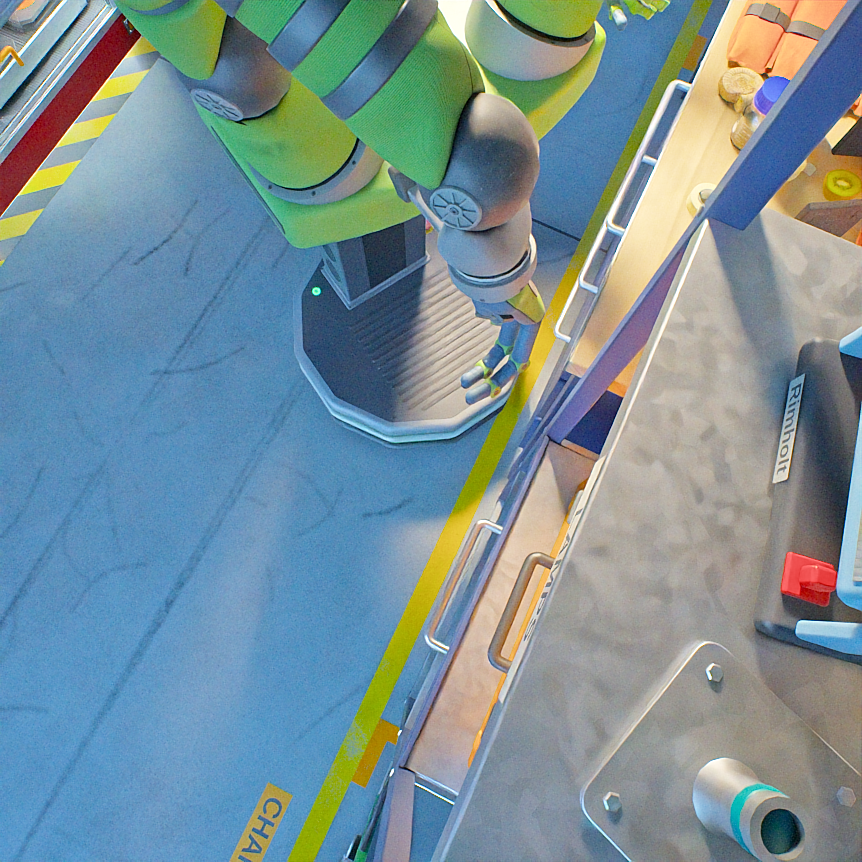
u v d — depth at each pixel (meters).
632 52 2.188
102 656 1.607
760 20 1.051
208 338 1.850
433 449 1.784
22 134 2.005
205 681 1.600
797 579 0.347
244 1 0.297
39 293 1.870
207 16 0.513
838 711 0.355
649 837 0.329
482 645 0.936
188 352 1.836
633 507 0.382
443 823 1.533
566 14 0.776
